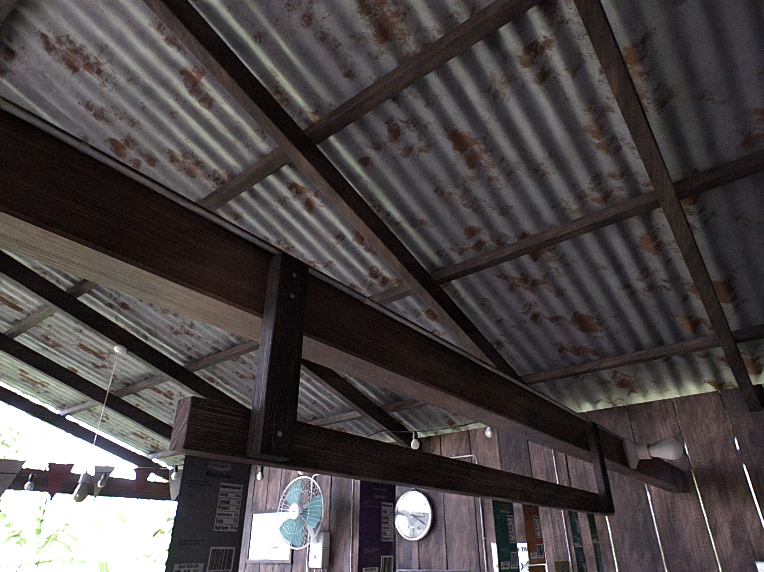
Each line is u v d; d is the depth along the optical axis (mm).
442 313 1922
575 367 2209
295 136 1478
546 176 1565
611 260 1763
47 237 368
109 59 1512
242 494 457
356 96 1425
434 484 643
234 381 2969
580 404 2495
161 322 2616
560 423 1089
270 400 447
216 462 445
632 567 2106
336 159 1646
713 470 2057
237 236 501
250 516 3681
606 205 1591
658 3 1153
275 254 532
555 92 1358
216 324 511
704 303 1645
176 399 3342
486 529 2554
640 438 2269
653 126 1381
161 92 1566
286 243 1996
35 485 3262
